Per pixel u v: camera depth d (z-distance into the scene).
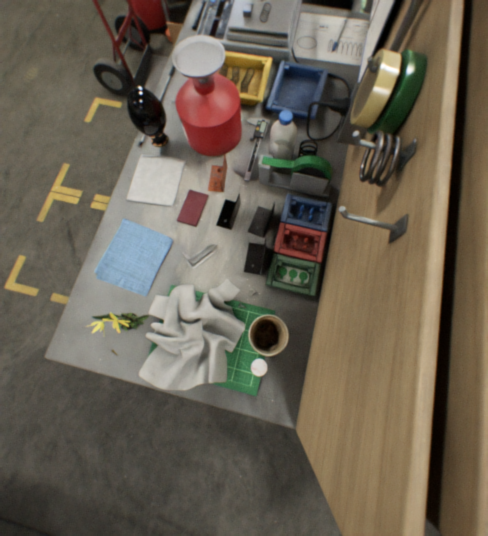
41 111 2.054
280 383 0.699
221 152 0.856
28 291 1.702
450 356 0.257
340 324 0.494
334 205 0.821
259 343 0.719
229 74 0.952
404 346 0.266
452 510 0.216
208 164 0.866
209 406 1.513
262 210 0.818
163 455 1.458
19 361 1.597
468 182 0.290
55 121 2.028
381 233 0.397
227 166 0.863
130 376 0.711
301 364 0.709
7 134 2.008
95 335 0.740
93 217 1.821
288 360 0.712
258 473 1.428
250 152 0.874
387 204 0.400
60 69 2.155
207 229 0.810
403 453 0.229
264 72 0.899
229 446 1.462
